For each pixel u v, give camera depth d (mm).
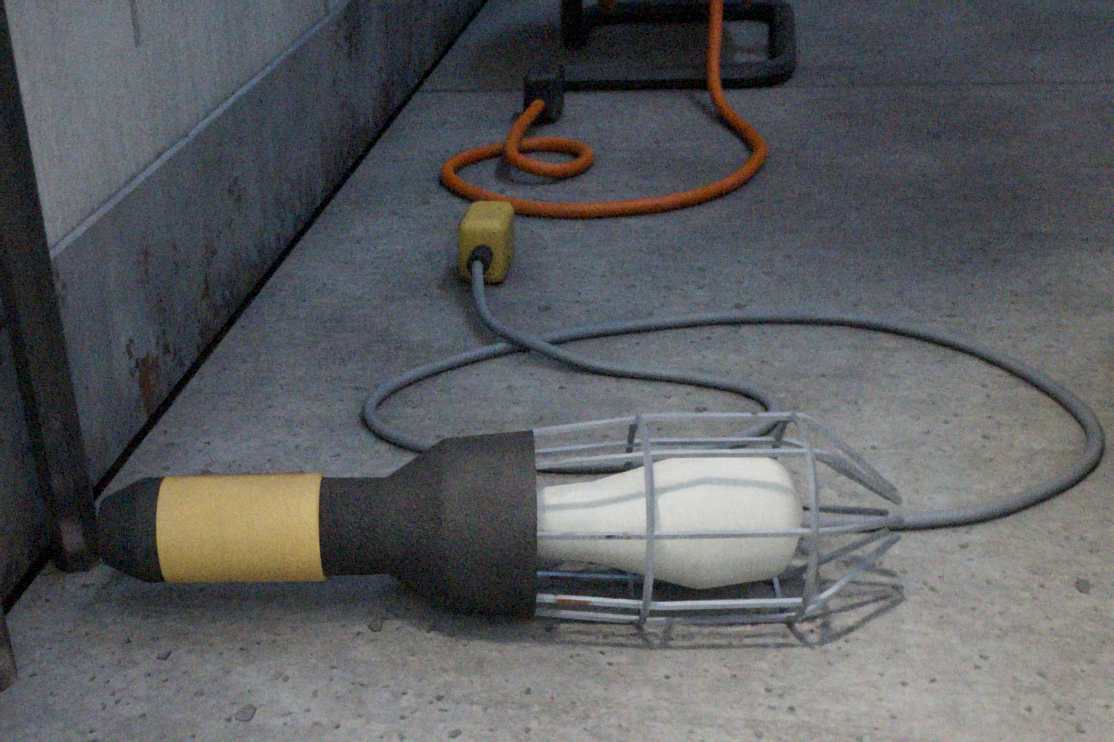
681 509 461
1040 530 520
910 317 689
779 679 458
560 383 658
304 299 773
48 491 531
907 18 1214
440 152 988
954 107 981
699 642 478
